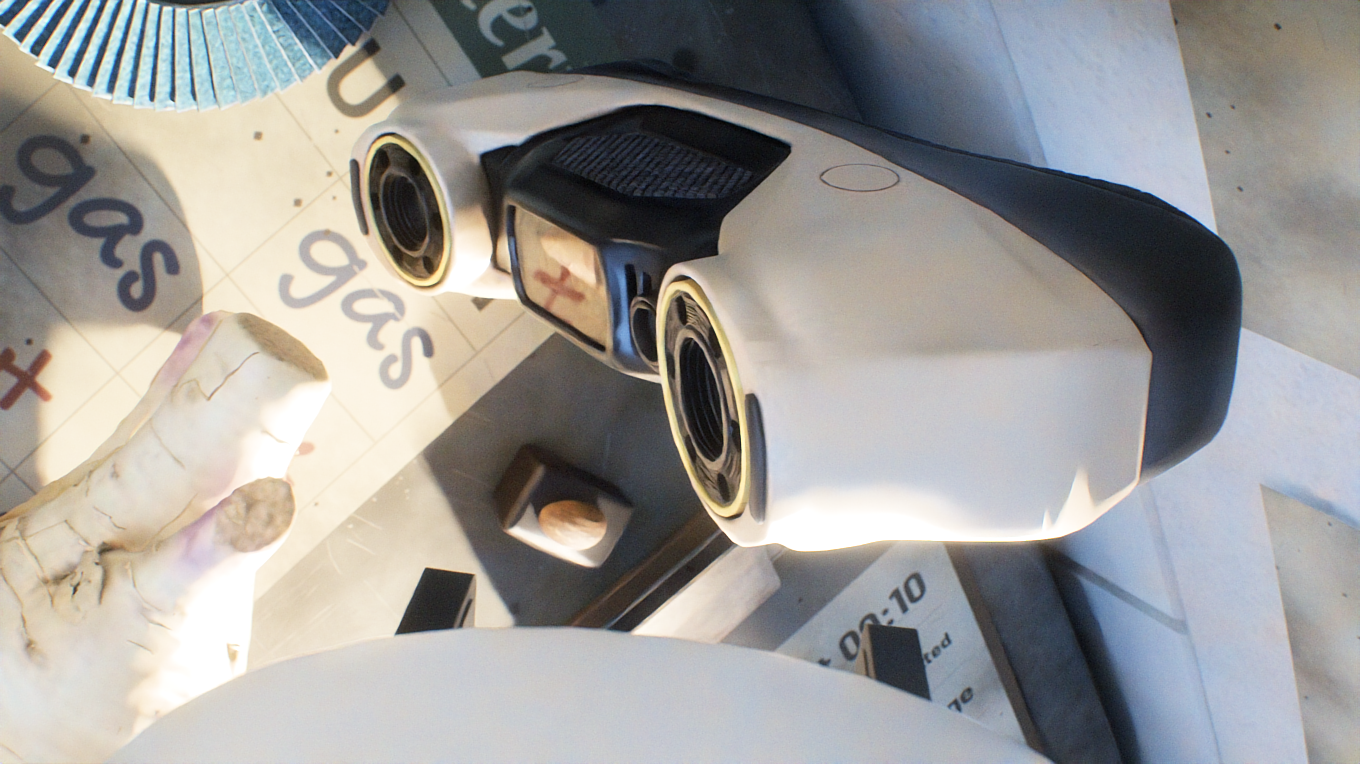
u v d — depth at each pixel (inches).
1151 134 11.98
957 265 6.45
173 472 9.37
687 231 7.93
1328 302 11.27
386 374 12.93
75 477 10.71
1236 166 11.10
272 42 10.79
